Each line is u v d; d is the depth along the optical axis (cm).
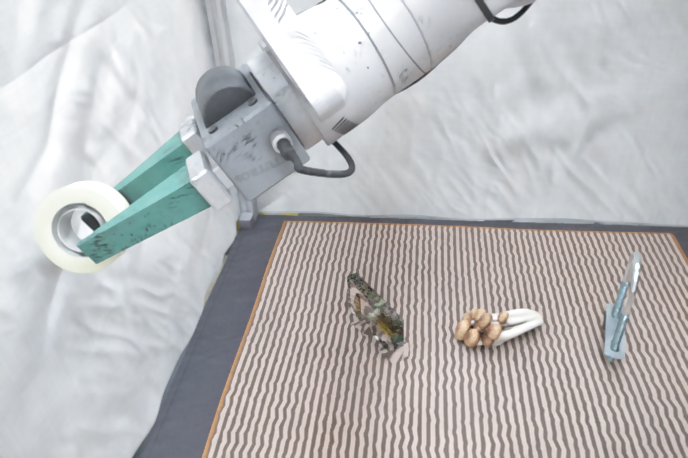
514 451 54.5
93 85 46.9
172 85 62.0
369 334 67.1
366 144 80.1
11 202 38.3
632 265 60.8
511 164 79.3
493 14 33.2
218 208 33.2
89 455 47.8
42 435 42.0
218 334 68.9
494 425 56.9
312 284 75.1
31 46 39.4
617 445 54.5
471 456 54.3
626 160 76.9
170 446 57.0
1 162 37.2
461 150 78.7
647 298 70.0
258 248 82.1
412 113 77.0
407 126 78.2
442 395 60.1
